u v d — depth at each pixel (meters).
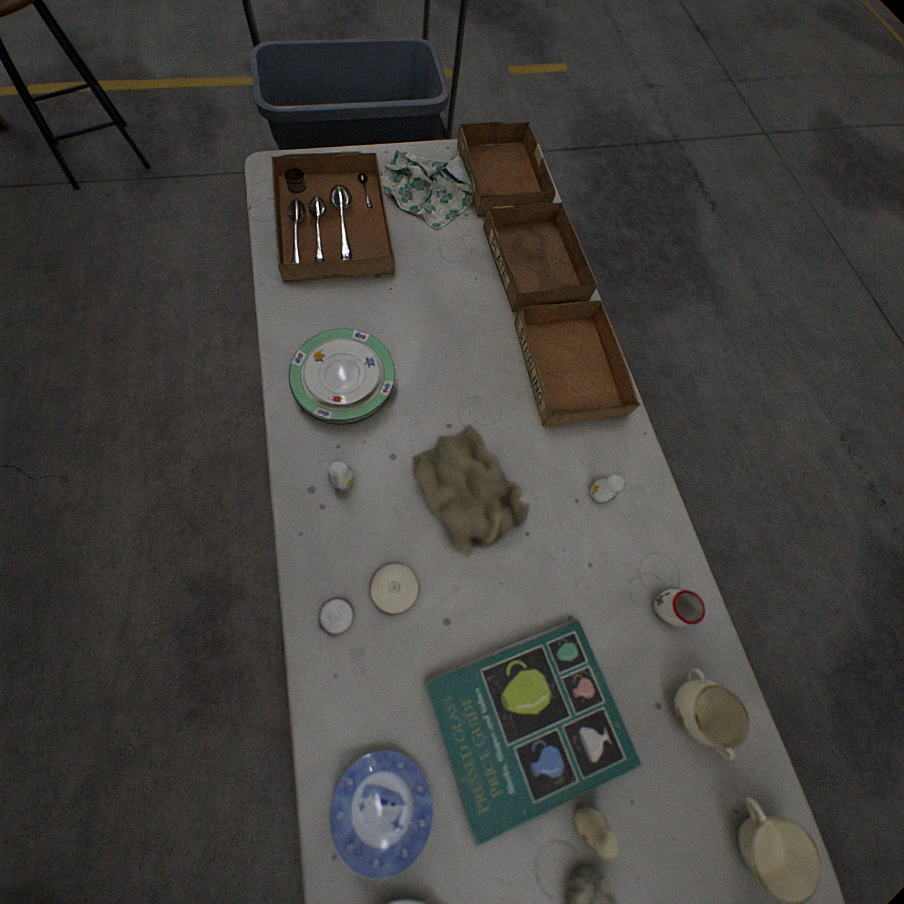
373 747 0.646
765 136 2.395
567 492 0.809
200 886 1.139
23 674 1.270
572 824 0.633
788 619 1.497
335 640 0.692
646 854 0.628
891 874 1.260
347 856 0.585
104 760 1.215
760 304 1.979
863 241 2.167
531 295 0.901
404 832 0.607
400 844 0.600
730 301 1.972
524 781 0.623
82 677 1.278
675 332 1.887
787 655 1.456
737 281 2.017
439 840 0.614
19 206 1.849
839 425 1.786
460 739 0.635
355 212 1.001
